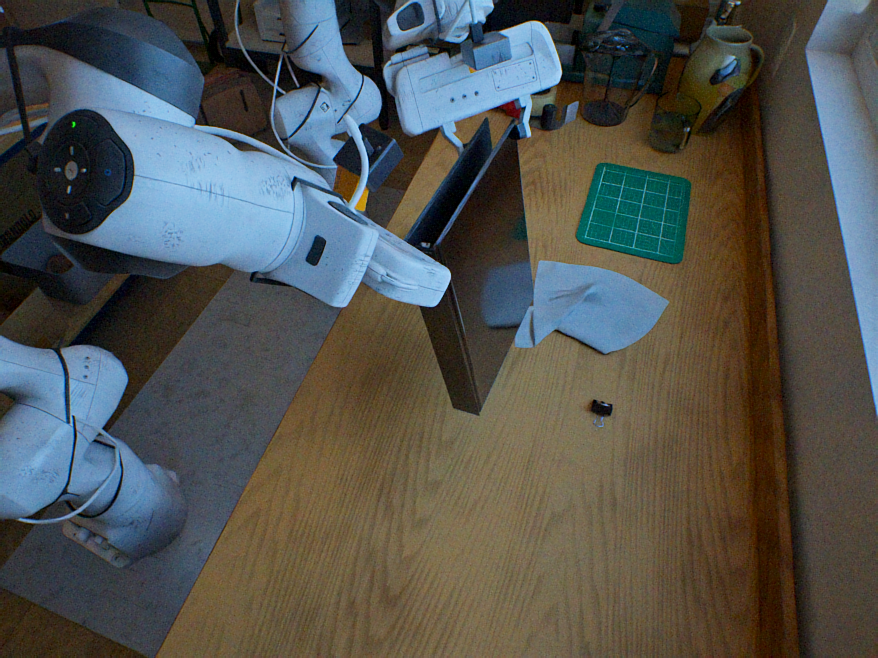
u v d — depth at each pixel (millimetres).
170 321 2258
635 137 1431
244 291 1388
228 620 751
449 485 866
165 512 987
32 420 724
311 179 426
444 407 950
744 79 1309
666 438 911
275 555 803
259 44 2942
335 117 1234
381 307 1087
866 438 656
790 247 1023
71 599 954
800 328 903
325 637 738
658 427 924
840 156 954
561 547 807
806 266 935
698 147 1403
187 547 1008
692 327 1051
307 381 985
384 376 990
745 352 1015
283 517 837
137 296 2343
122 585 968
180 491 1063
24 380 713
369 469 883
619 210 1252
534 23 648
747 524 824
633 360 1006
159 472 1011
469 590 772
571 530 822
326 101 1216
